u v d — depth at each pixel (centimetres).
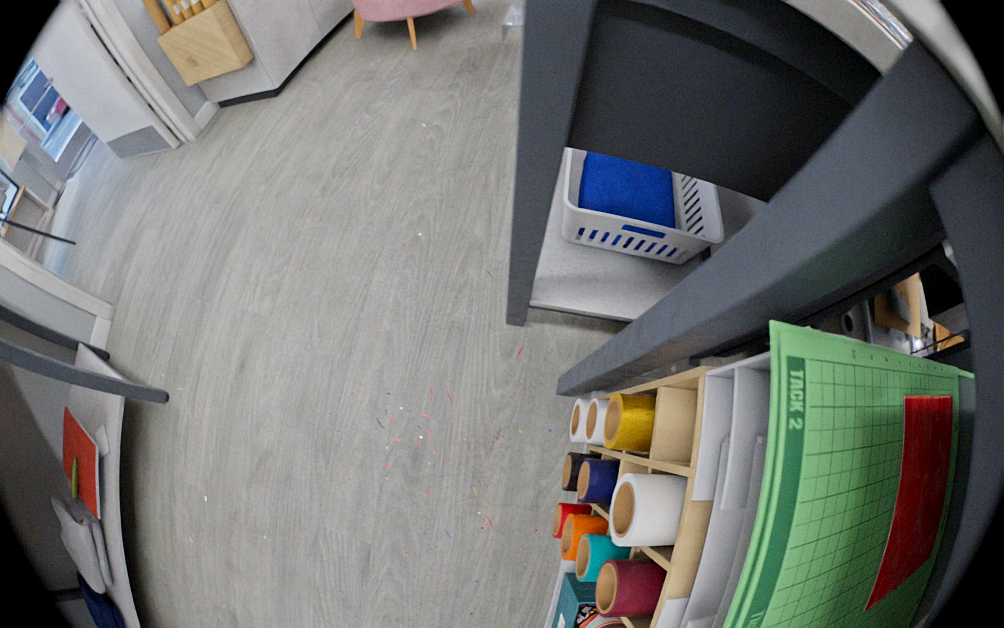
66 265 99.6
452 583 67.8
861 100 12.7
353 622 61.9
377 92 119.7
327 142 110.8
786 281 13.3
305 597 63.4
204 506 69.5
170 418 77.7
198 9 59.1
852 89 12.4
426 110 114.7
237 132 117.4
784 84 18.3
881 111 5.5
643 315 32.8
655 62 21.8
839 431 11.9
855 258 9.7
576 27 17.1
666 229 58.4
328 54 134.2
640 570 25.5
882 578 7.4
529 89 23.1
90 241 103.7
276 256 95.7
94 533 37.4
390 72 124.4
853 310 69.4
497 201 100.8
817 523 10.3
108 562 38.0
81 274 96.6
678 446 34.0
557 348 87.1
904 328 62.3
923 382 12.1
